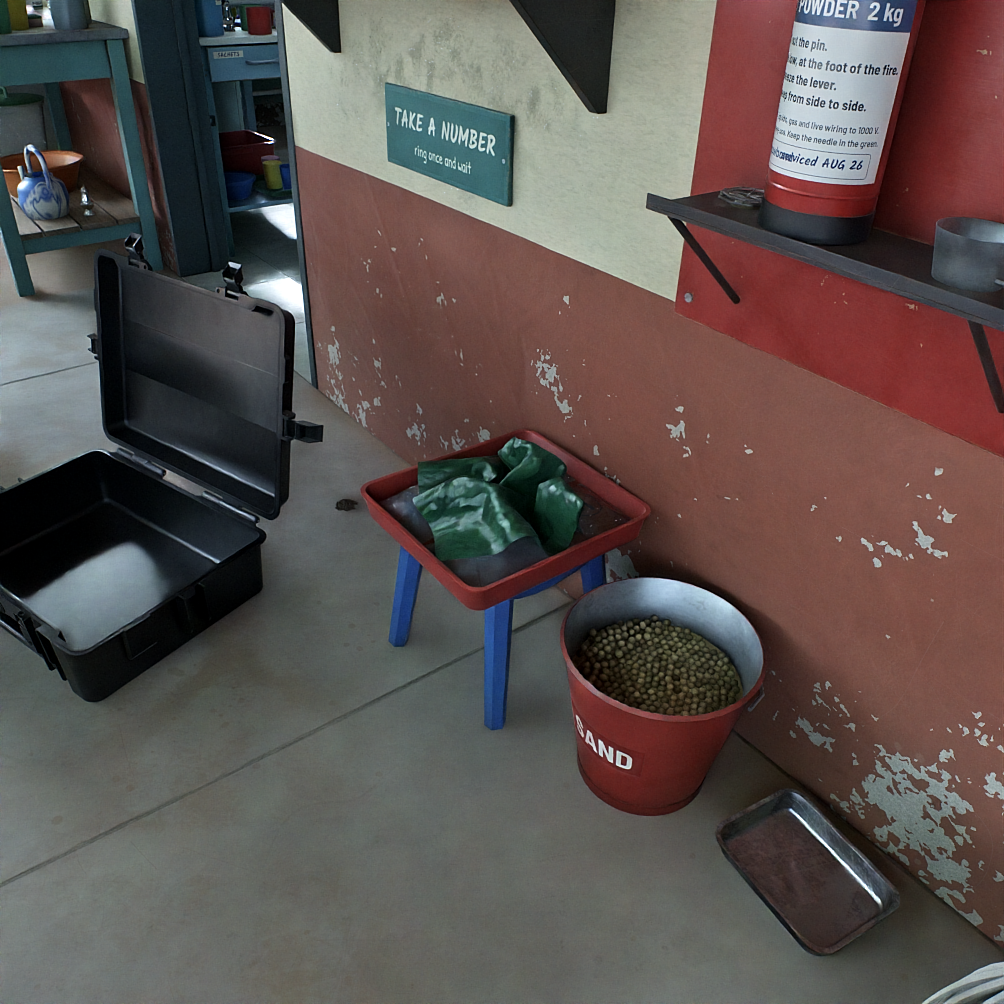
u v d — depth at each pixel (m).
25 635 1.405
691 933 1.063
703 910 1.089
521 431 1.490
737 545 1.210
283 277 2.992
